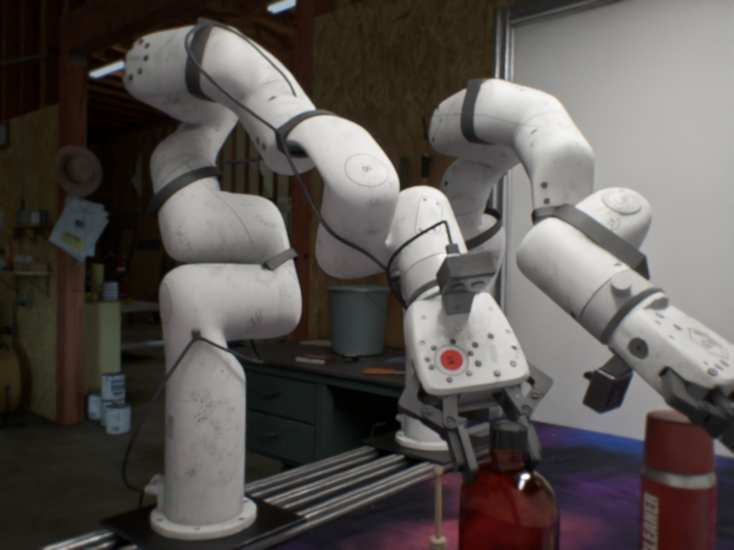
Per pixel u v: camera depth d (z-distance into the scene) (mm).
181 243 774
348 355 2316
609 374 621
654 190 1256
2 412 4717
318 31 3027
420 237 636
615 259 632
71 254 4755
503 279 1438
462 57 2512
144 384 6433
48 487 3468
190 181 795
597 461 1127
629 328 576
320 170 614
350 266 662
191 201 784
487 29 2441
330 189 606
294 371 2231
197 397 728
